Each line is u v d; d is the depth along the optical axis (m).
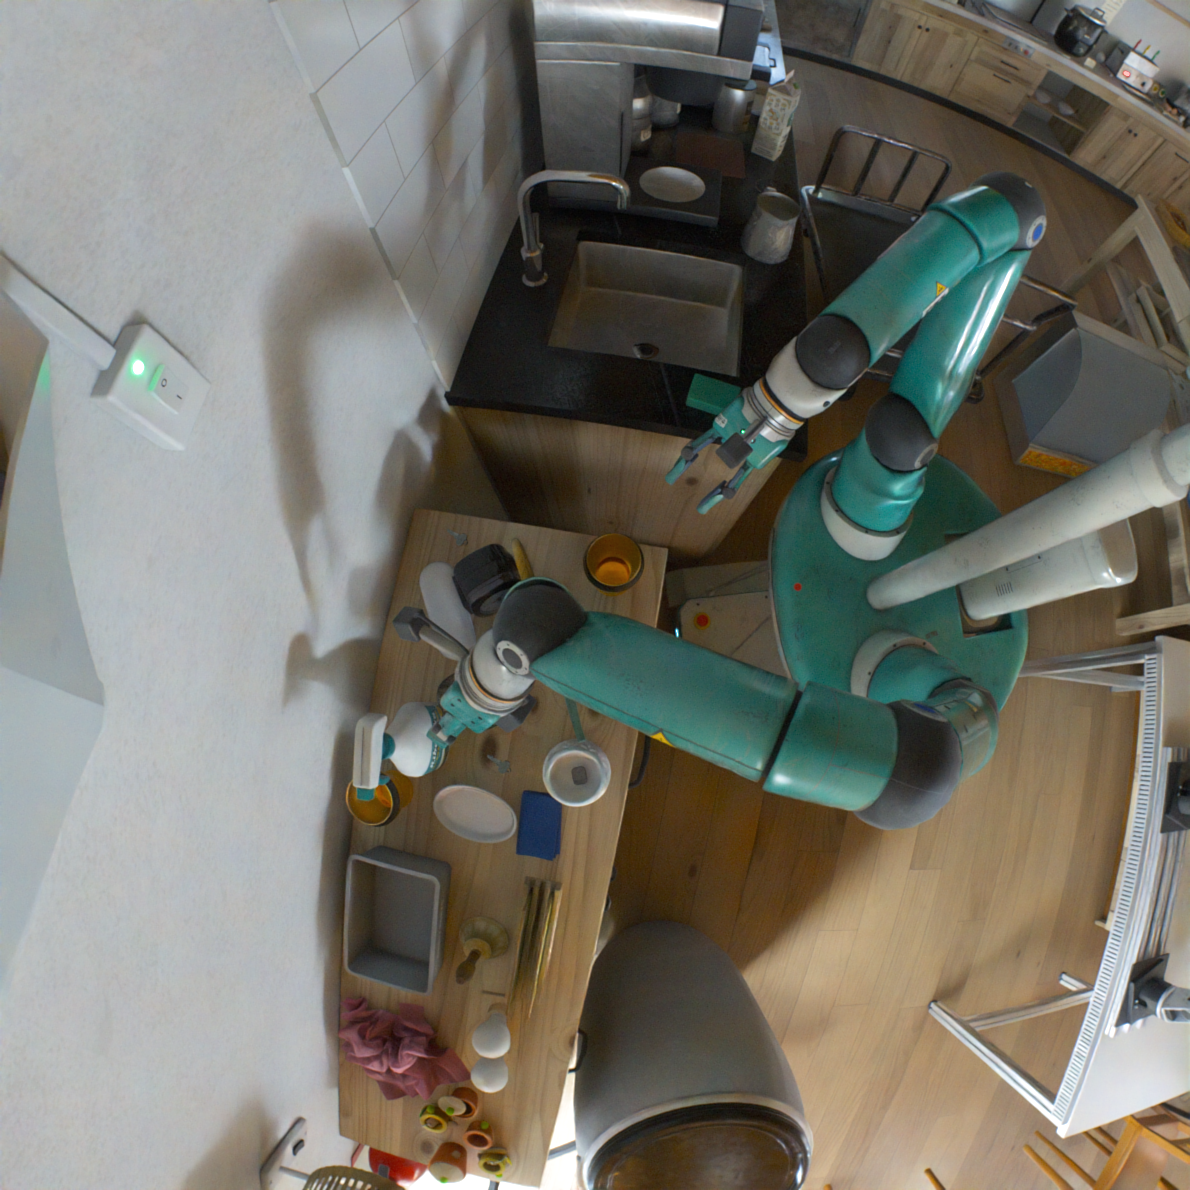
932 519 0.787
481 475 1.237
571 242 0.963
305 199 0.373
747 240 0.926
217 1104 0.332
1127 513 0.284
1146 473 0.247
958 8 1.689
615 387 0.890
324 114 0.327
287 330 0.428
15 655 0.097
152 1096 0.248
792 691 0.318
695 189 0.948
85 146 0.149
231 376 0.370
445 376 0.854
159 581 0.334
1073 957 1.409
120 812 0.289
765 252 0.923
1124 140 1.960
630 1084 0.708
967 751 0.330
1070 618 1.717
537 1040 0.692
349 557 0.678
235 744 0.460
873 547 0.742
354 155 0.401
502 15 0.536
